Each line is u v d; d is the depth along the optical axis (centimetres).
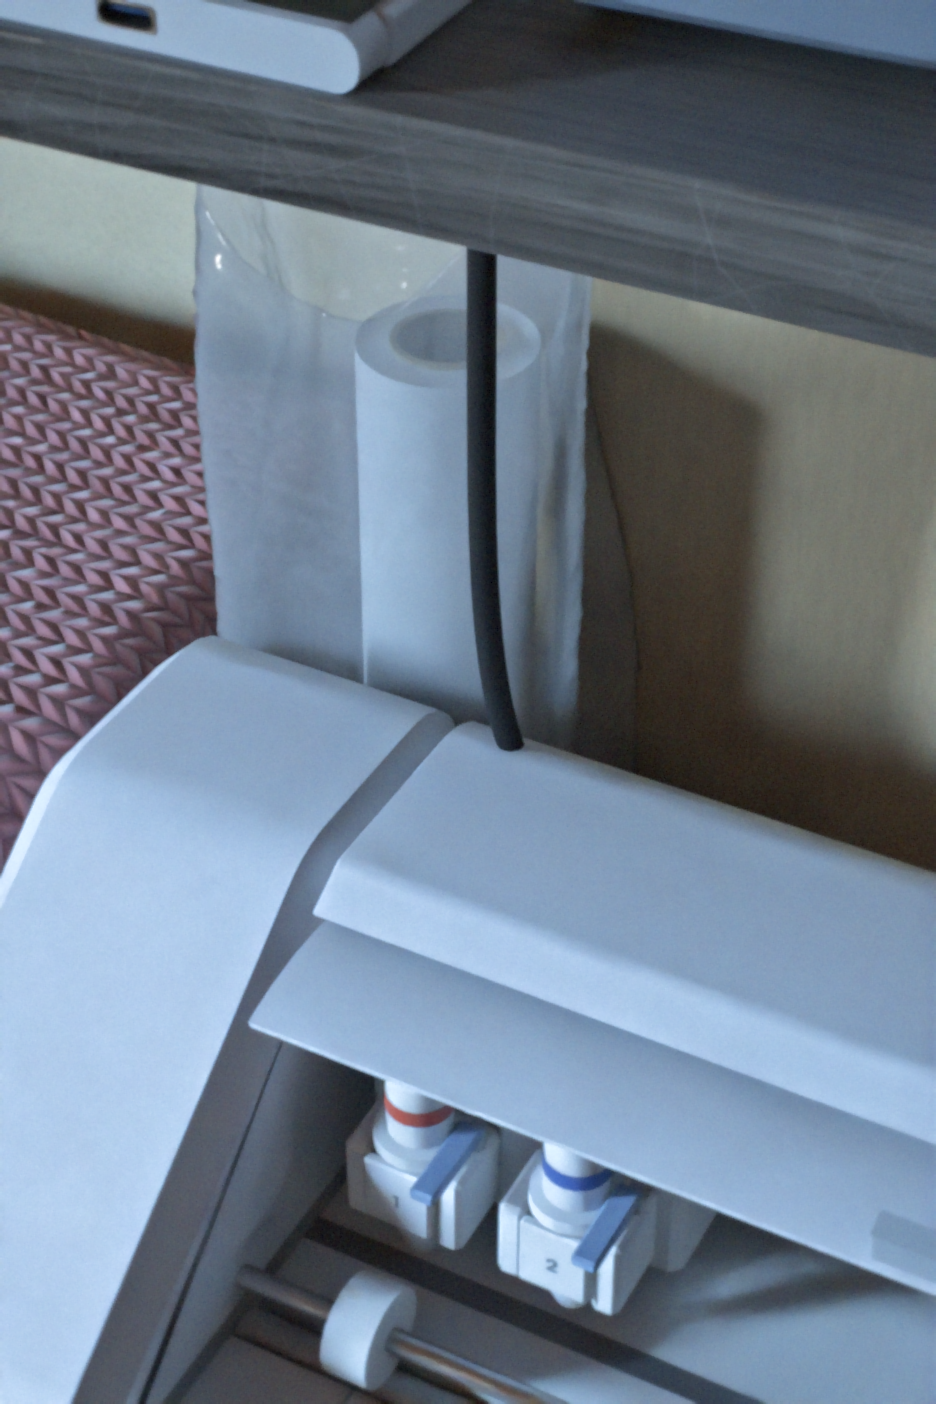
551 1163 60.6
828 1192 55.8
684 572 73.2
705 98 35.9
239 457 84.6
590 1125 57.5
